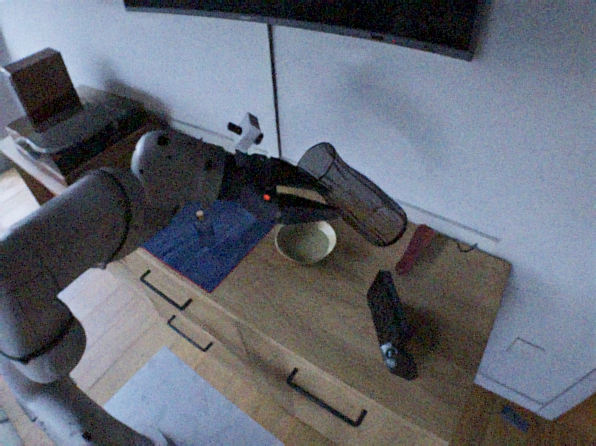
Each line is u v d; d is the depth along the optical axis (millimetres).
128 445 472
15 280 266
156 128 1313
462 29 526
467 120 679
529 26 510
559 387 969
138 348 1351
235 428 667
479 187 754
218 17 791
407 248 833
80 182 338
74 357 337
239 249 871
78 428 413
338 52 750
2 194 2116
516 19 515
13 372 411
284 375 813
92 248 326
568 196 641
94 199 329
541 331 887
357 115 827
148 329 1410
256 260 846
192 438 654
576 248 692
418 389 617
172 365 764
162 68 1133
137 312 1468
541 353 923
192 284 805
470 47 537
